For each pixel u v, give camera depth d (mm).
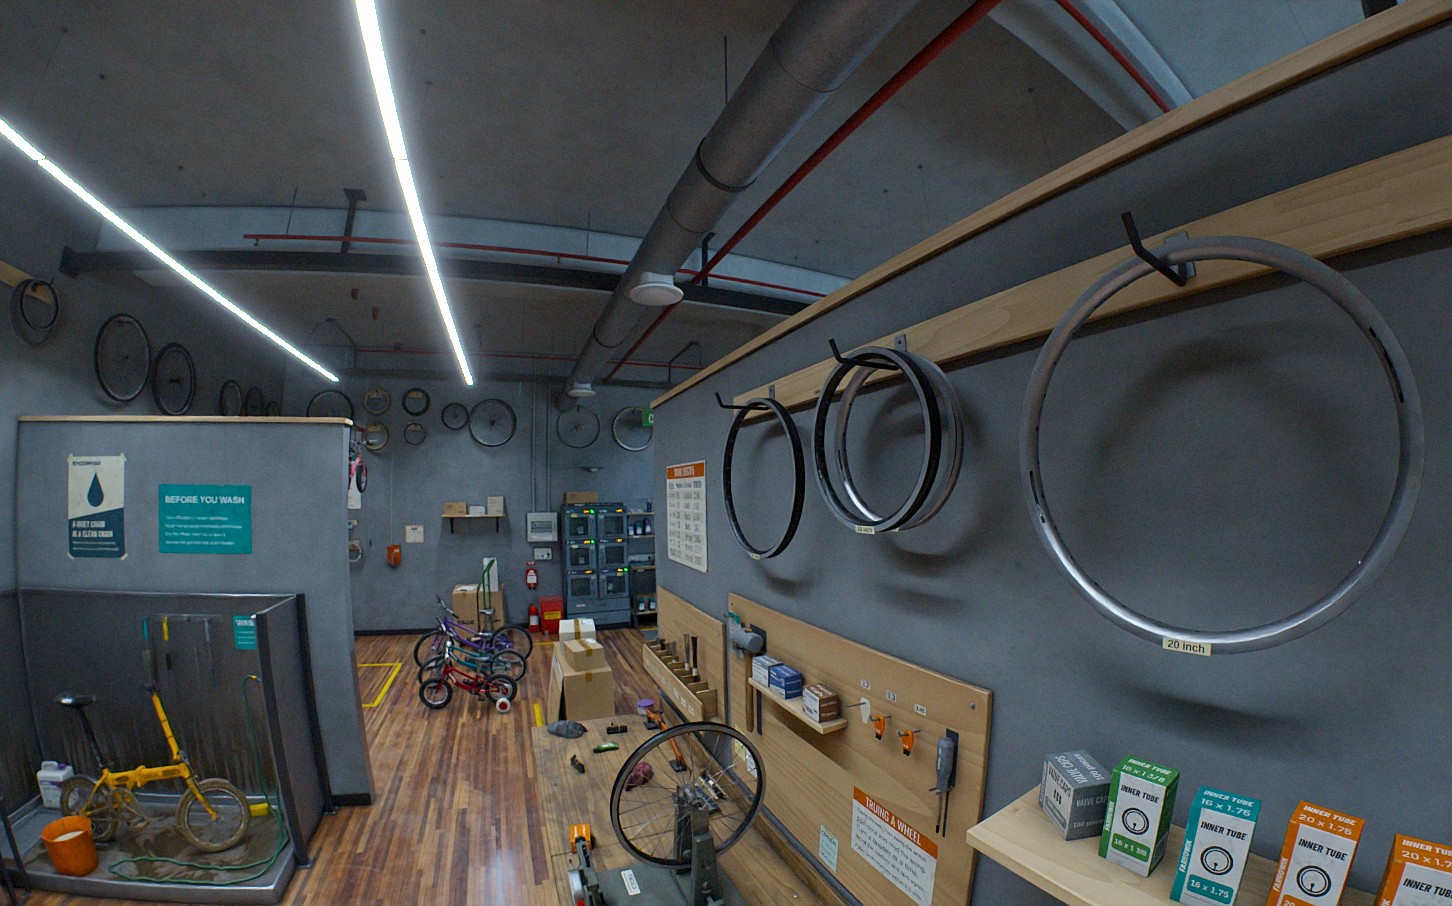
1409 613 253
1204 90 1793
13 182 1250
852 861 969
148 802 1704
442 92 2046
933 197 3242
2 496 1423
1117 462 553
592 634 3909
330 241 2840
